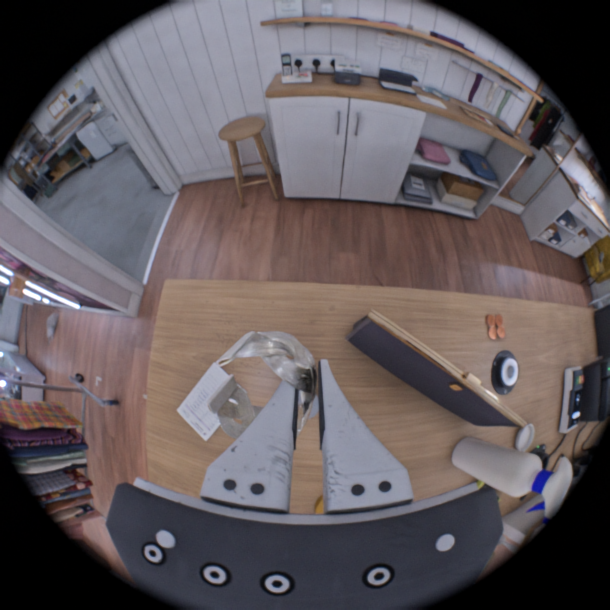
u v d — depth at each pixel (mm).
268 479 57
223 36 542
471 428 306
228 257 1489
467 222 1493
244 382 364
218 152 1474
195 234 1574
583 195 603
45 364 1321
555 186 877
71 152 2106
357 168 1199
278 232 1524
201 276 1461
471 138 1007
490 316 363
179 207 1684
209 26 446
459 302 381
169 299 417
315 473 310
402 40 503
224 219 1594
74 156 2129
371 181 1287
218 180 1743
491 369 334
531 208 1305
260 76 867
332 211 1555
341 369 362
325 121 904
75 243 789
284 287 410
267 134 1331
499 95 564
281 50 687
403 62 651
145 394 1234
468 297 383
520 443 268
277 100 791
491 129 653
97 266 982
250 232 1539
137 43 371
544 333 339
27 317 1541
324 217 1542
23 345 1415
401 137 919
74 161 2167
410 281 1366
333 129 949
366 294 397
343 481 56
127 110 815
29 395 961
